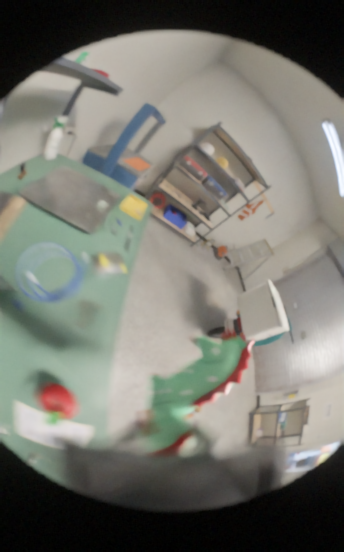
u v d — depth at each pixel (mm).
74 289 274
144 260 1656
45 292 220
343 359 726
